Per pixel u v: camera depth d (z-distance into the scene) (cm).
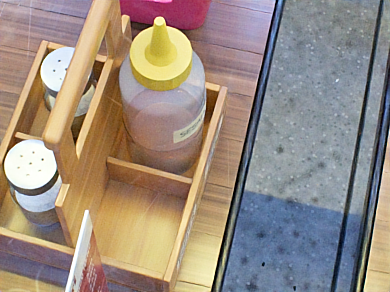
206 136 76.1
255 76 83.6
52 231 77.1
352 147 162.3
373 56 170.2
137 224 77.5
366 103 166.2
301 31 171.1
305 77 167.5
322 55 169.2
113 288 75.9
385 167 80.4
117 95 73.7
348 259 154.4
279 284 152.6
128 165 75.6
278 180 159.7
